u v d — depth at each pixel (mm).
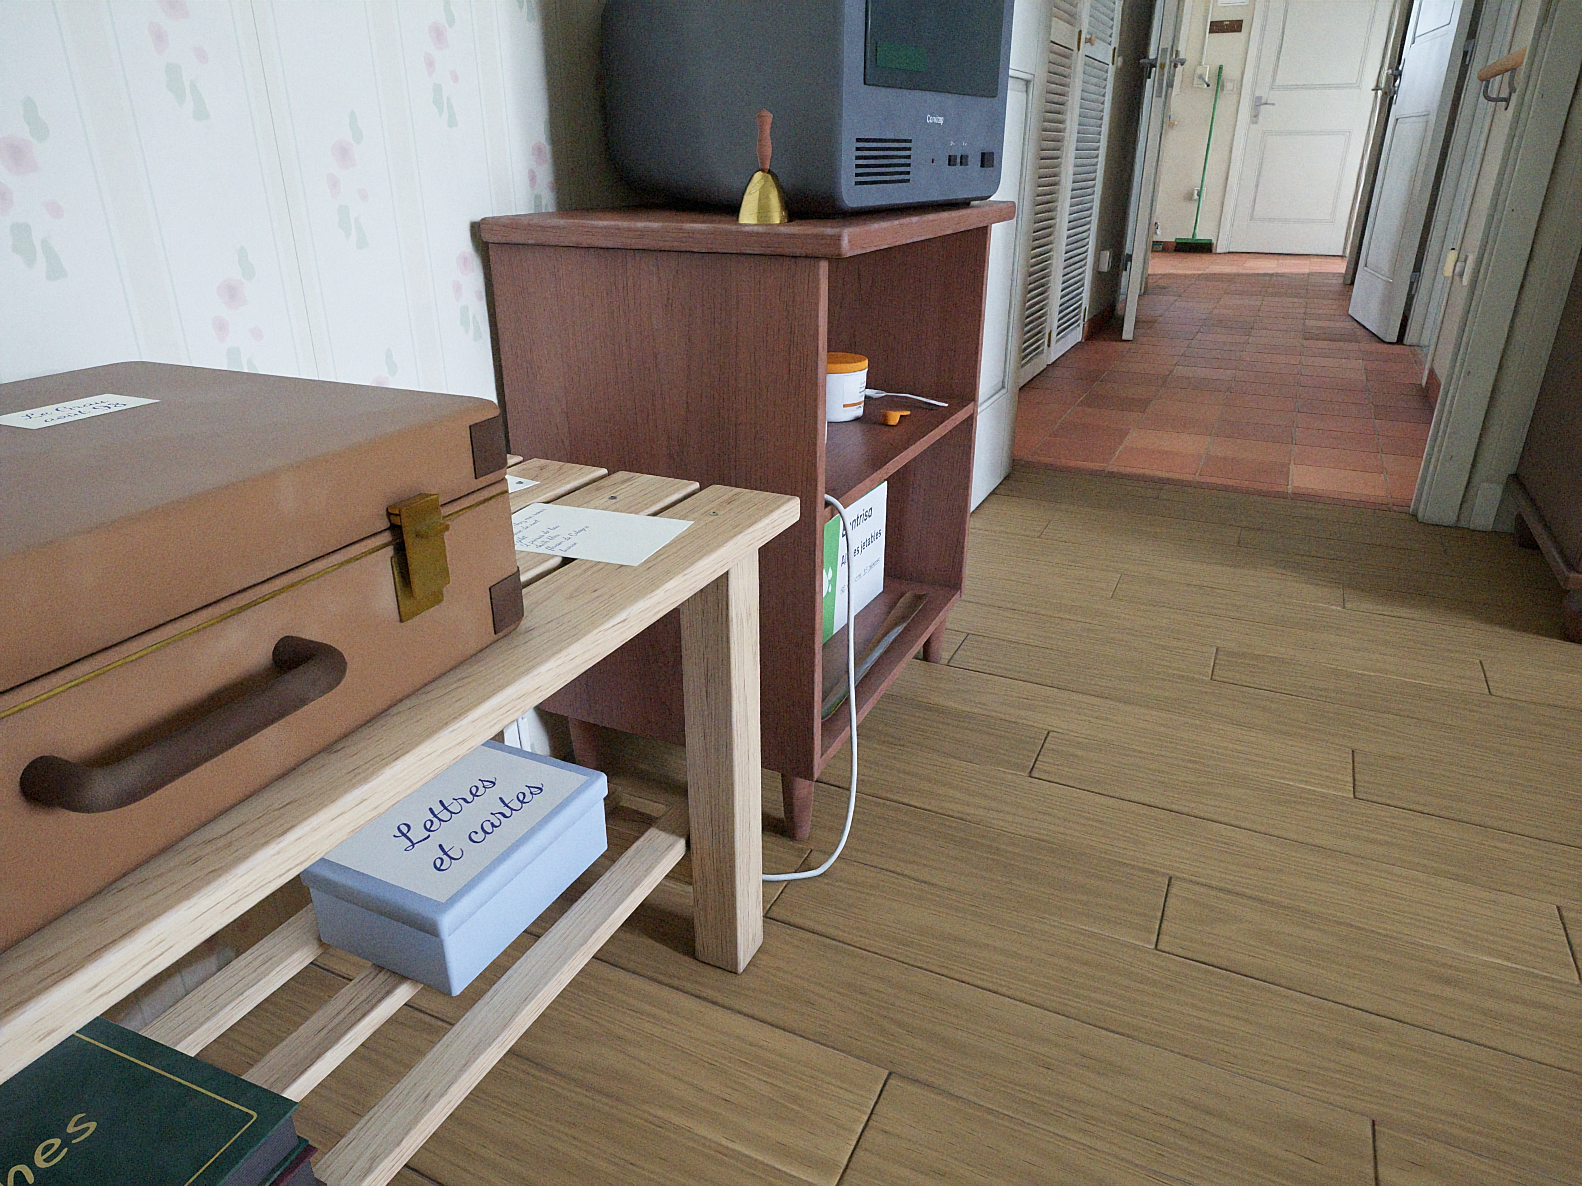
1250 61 7366
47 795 361
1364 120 7260
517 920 818
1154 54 5133
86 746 387
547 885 848
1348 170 7405
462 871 775
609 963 990
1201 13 7400
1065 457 2622
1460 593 1814
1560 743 1354
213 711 435
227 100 773
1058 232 3460
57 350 695
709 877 943
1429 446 2145
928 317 1411
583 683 1191
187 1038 730
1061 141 3321
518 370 1069
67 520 388
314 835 451
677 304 960
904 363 1449
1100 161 3916
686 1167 790
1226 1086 858
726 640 836
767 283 913
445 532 551
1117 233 4568
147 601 400
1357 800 1236
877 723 1404
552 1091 854
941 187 1087
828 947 1009
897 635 1391
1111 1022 921
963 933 1027
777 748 1100
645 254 955
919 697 1470
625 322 991
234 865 421
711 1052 891
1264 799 1238
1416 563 1946
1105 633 1665
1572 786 1263
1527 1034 908
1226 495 2331
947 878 1104
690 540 772
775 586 1026
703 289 942
